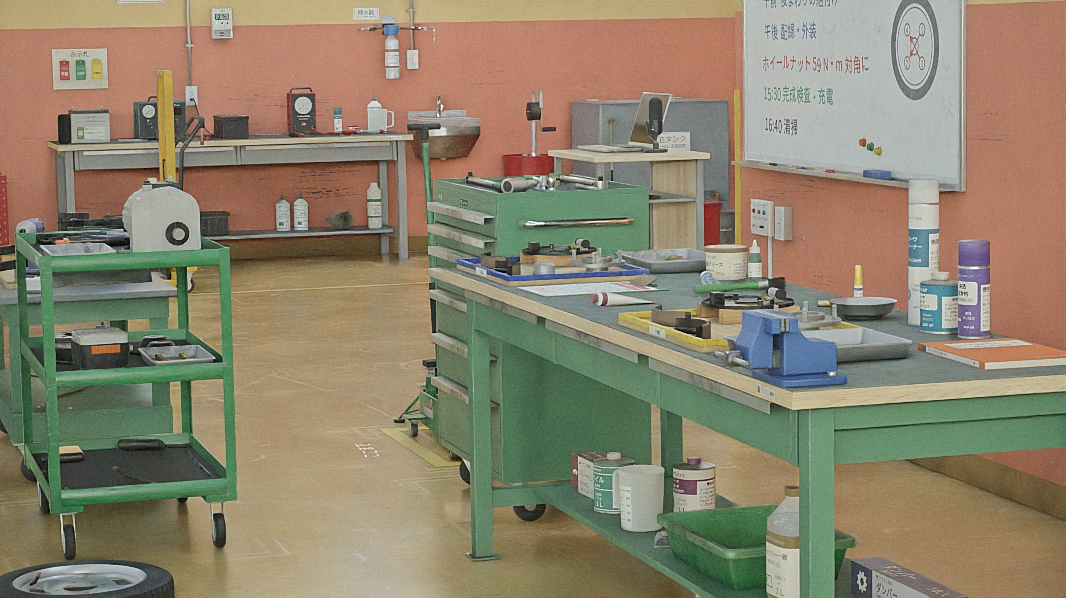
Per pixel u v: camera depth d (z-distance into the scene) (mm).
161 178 13499
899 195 7839
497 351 6908
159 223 6618
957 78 7385
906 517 6985
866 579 5198
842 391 4252
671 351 4808
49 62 14847
